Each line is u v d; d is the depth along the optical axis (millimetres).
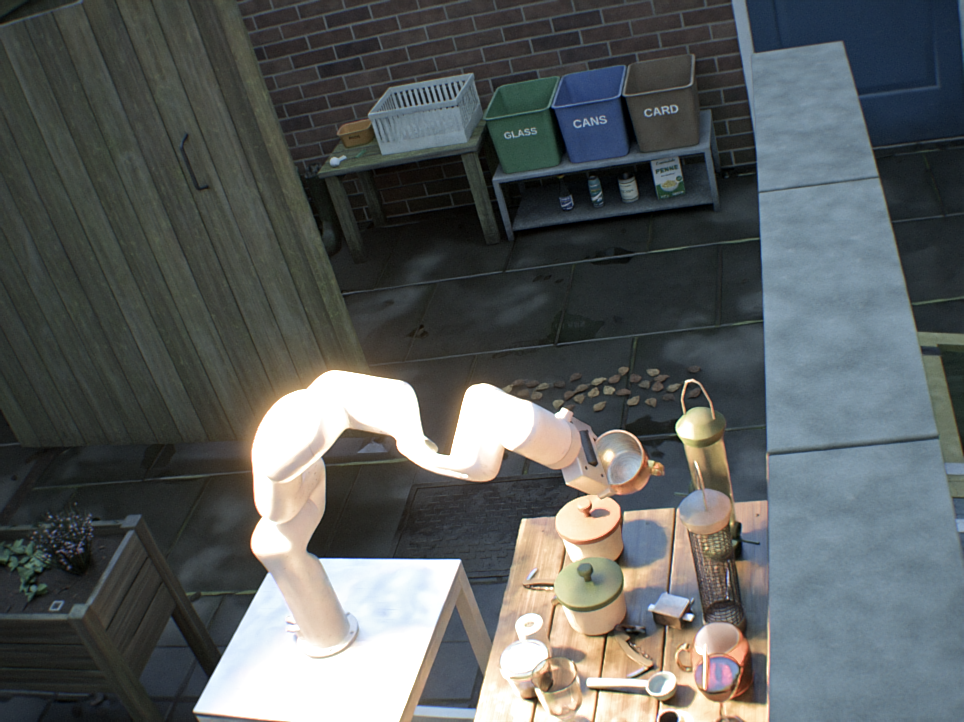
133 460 4320
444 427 3965
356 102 5236
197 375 3974
